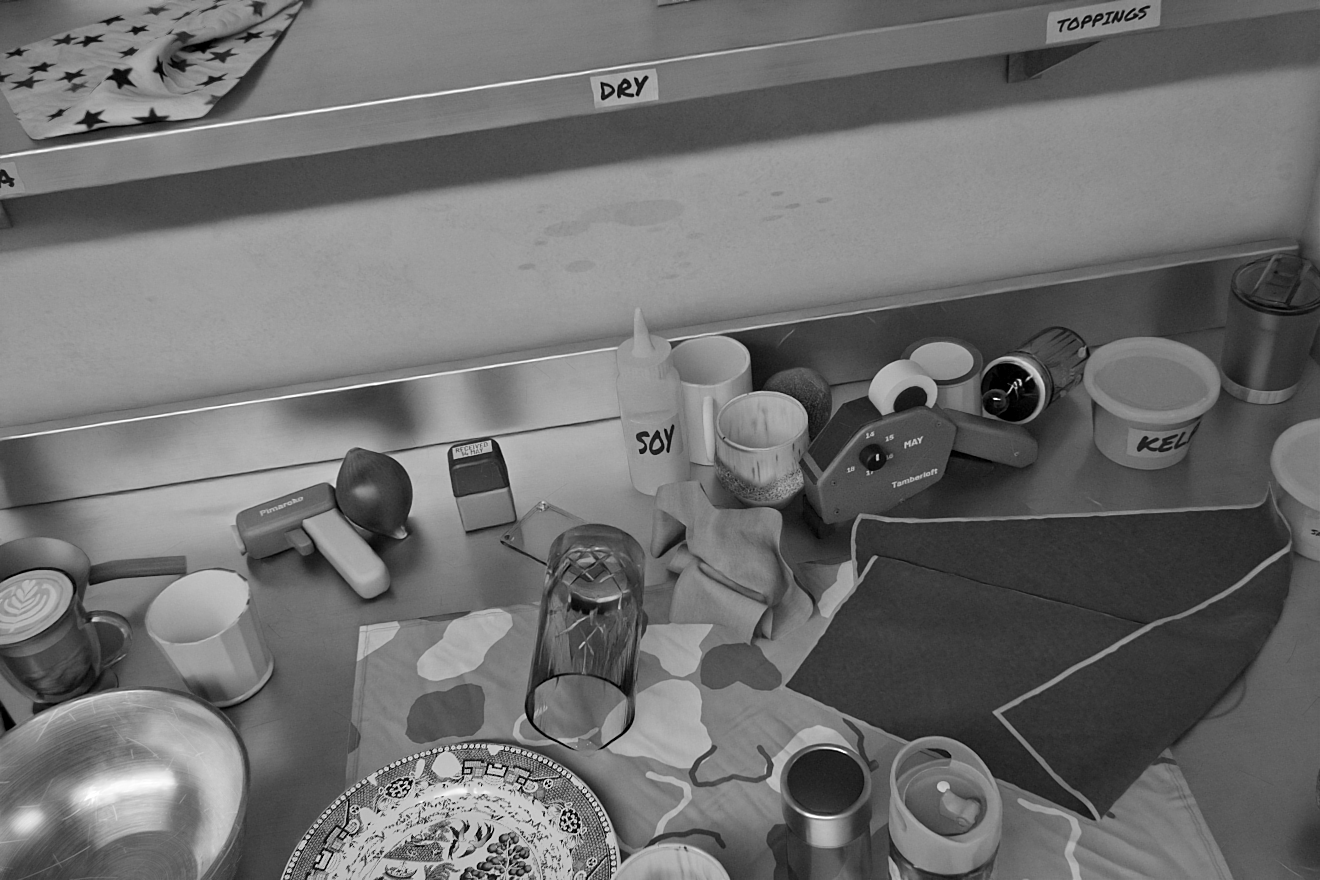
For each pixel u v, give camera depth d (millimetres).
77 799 1066
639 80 884
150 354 1319
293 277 1282
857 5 911
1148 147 1295
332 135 886
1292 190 1345
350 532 1257
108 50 978
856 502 1213
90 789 1070
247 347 1327
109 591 1279
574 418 1393
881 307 1348
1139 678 1078
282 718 1140
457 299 1318
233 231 1245
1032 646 1110
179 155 883
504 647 1174
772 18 909
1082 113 1264
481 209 1258
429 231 1267
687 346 1323
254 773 1099
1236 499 1222
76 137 877
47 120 892
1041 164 1294
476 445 1254
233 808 1038
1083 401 1346
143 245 1243
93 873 1041
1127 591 1151
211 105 881
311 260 1273
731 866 990
